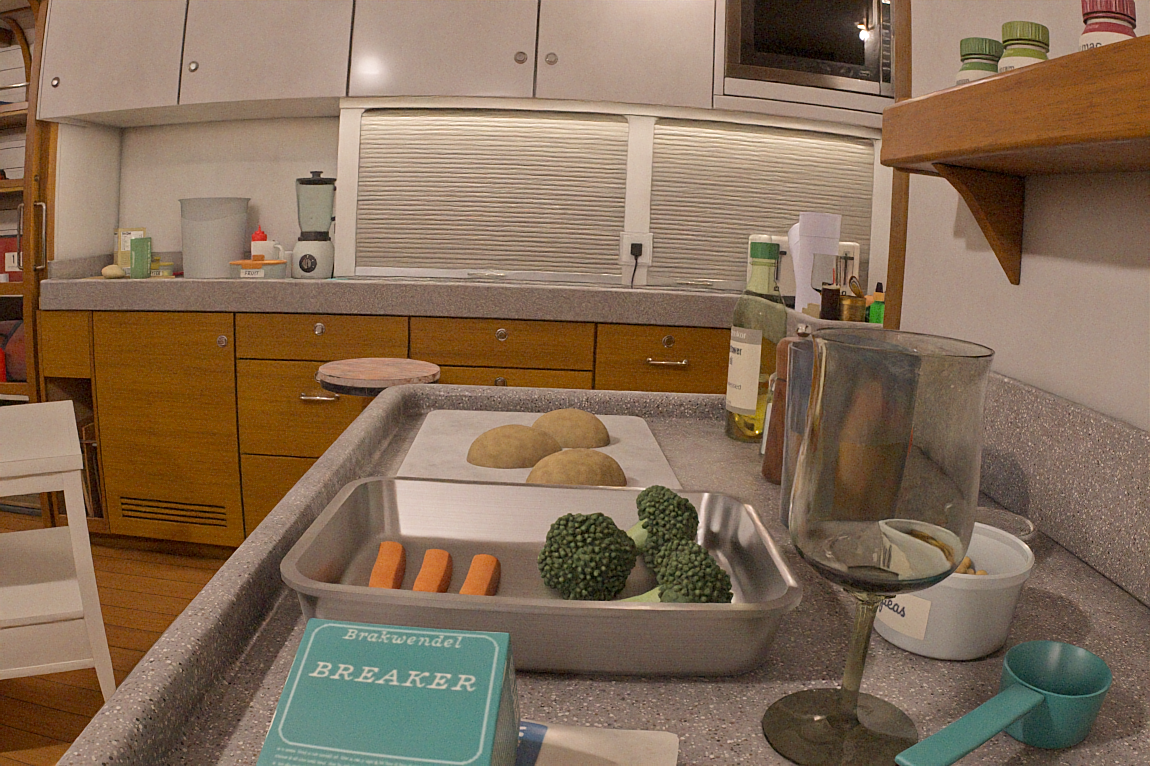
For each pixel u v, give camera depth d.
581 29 2.263
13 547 1.592
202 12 2.195
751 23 2.275
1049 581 0.497
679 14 2.263
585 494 0.541
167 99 2.243
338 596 0.369
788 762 0.319
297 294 2.389
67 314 2.379
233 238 2.757
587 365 2.478
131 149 2.885
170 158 2.902
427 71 2.270
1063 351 0.593
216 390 2.449
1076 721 0.300
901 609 0.411
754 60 2.298
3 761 1.354
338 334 2.432
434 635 0.260
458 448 0.747
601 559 0.448
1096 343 0.546
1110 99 0.360
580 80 2.293
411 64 2.264
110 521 2.519
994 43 0.592
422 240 2.563
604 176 2.546
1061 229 0.593
